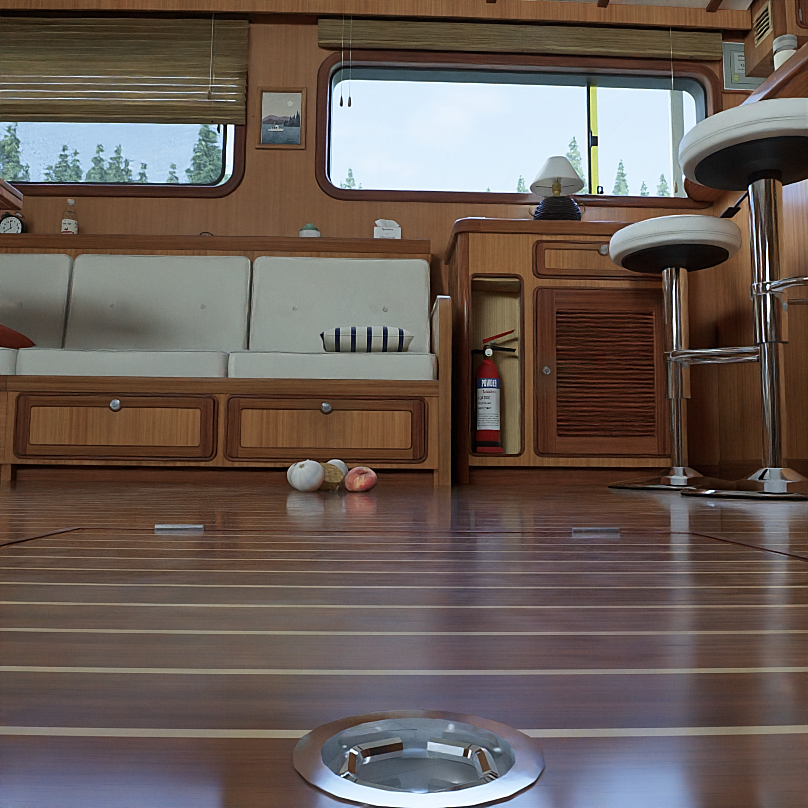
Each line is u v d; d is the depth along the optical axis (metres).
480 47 2.960
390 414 2.266
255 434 2.248
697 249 2.045
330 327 2.665
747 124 1.530
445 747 0.181
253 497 1.371
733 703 0.206
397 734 0.190
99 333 2.631
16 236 2.755
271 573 0.443
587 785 0.153
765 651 0.264
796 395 2.368
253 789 0.149
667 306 2.146
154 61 2.934
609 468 2.522
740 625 0.307
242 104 2.919
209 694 0.211
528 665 0.245
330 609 0.336
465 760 0.178
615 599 0.367
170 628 0.293
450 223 2.954
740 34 3.063
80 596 0.358
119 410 2.238
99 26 2.915
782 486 1.491
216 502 1.191
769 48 2.844
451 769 0.183
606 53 2.988
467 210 2.961
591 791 0.150
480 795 0.147
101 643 0.267
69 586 0.386
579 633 0.292
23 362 2.267
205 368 2.283
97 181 2.963
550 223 2.516
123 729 0.182
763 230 1.634
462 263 2.515
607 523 0.843
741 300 2.745
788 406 2.415
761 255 1.634
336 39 2.940
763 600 0.365
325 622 0.309
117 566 0.462
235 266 2.706
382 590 0.388
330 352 2.304
